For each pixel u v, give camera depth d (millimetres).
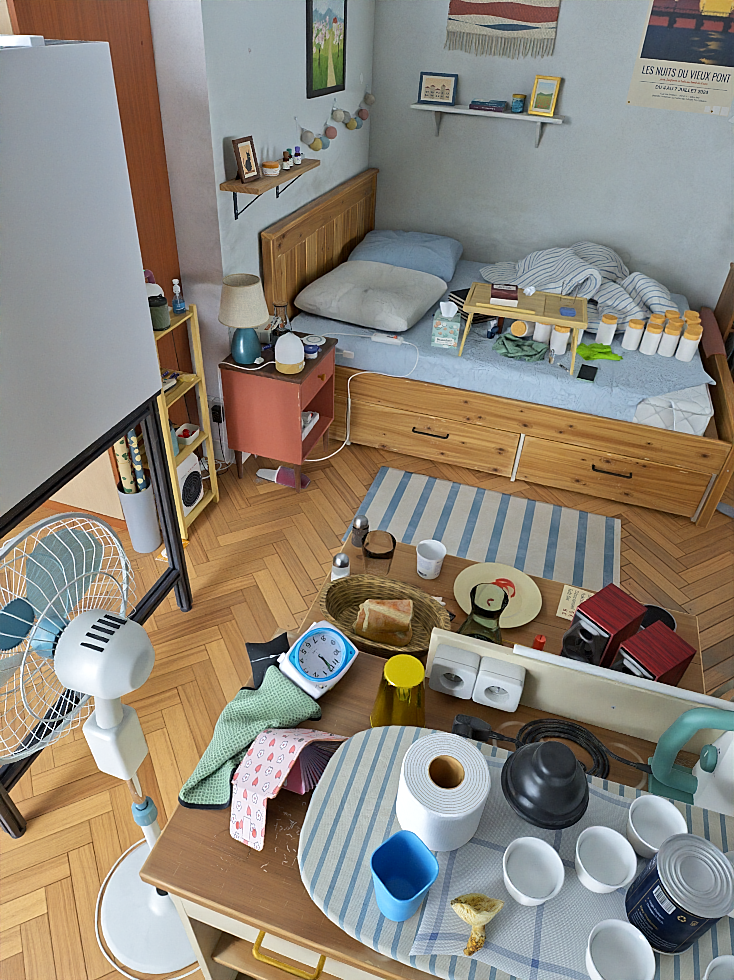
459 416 2852
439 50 3319
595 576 2506
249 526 2654
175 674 2065
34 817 1679
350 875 754
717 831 811
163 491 1934
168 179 2289
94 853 1617
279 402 2565
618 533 2719
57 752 1830
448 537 2650
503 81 3312
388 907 684
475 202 3707
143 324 1615
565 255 3149
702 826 816
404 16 3277
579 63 3163
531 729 1012
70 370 1405
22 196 1170
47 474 1413
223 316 2410
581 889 751
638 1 2945
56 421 1401
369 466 3030
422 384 2817
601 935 684
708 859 672
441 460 3023
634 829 751
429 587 1409
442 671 1004
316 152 3024
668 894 646
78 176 1288
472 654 1012
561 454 2805
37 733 1648
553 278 3119
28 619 984
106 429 1574
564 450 2789
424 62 3373
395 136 3633
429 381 2836
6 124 1098
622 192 3438
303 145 2871
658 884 660
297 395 2518
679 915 644
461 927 714
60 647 868
